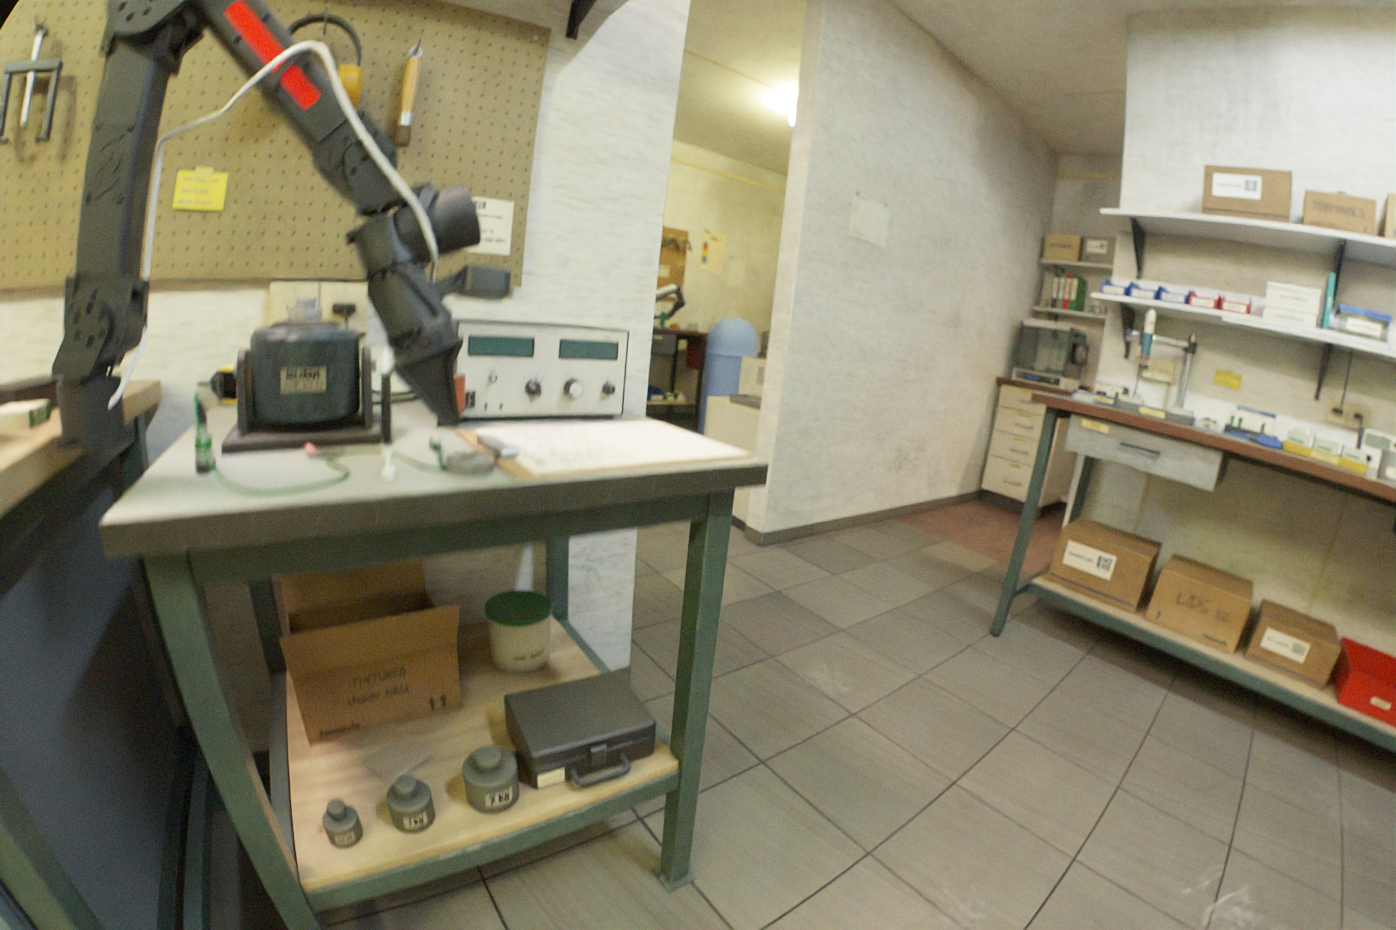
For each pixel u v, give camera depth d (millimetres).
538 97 914
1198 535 1862
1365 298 1254
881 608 2114
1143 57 1725
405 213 431
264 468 453
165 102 535
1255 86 1399
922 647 1848
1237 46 1403
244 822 423
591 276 1121
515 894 827
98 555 527
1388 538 1255
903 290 2772
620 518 635
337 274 804
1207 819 1018
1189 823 1016
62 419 292
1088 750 1321
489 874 856
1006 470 3681
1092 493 2224
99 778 404
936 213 2788
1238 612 1437
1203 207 1523
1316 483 1442
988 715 1487
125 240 295
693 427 5293
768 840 1029
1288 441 1160
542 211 1017
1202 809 1054
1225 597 1473
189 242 634
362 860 540
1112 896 854
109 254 287
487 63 836
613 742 774
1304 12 1141
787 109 3800
